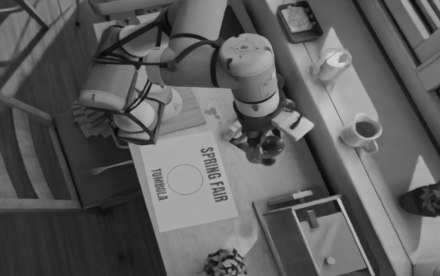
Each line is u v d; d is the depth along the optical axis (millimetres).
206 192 987
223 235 954
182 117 1041
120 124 793
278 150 659
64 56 1899
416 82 815
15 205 877
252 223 966
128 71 630
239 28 1140
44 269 1568
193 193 985
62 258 1585
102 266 1581
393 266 731
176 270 922
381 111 837
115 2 1125
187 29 471
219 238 951
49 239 1608
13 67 1868
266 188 998
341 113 832
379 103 844
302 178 1010
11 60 1880
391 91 855
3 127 1764
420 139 819
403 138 818
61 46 1917
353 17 917
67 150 1257
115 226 1636
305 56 876
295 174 1013
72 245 1604
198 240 947
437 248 744
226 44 432
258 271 929
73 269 1573
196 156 1018
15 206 876
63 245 1602
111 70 609
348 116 830
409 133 823
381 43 890
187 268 925
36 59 1887
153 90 844
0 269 1562
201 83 465
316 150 1045
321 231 748
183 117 1041
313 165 1023
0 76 1849
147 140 841
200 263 930
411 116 836
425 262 703
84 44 1926
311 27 885
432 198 652
